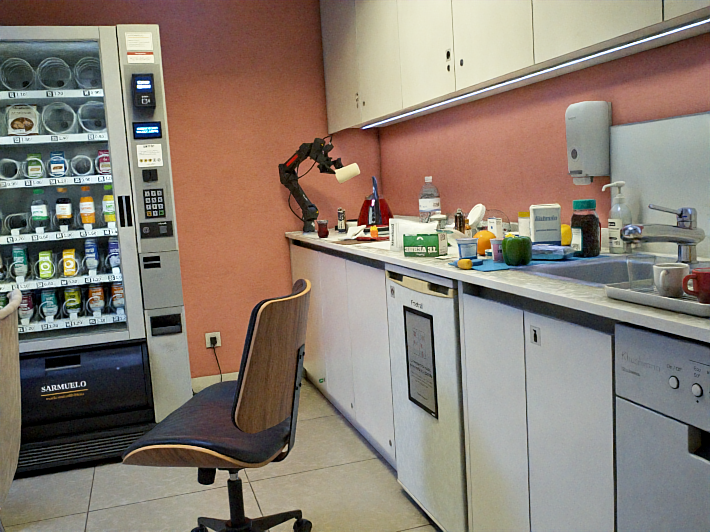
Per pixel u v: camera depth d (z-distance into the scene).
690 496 1.121
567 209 2.374
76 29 2.737
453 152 3.178
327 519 2.323
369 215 3.366
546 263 1.879
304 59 3.935
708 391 1.063
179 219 3.805
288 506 2.438
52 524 2.405
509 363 1.661
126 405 2.899
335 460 2.824
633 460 1.251
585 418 1.385
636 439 1.238
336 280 3.093
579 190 2.299
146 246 2.897
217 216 3.867
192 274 3.854
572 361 1.410
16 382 0.940
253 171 3.905
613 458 1.309
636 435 1.237
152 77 2.799
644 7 1.489
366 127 3.877
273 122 3.914
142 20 3.650
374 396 2.718
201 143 3.803
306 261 3.625
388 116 3.402
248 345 1.659
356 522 2.290
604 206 2.183
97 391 2.814
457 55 2.351
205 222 3.850
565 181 2.370
